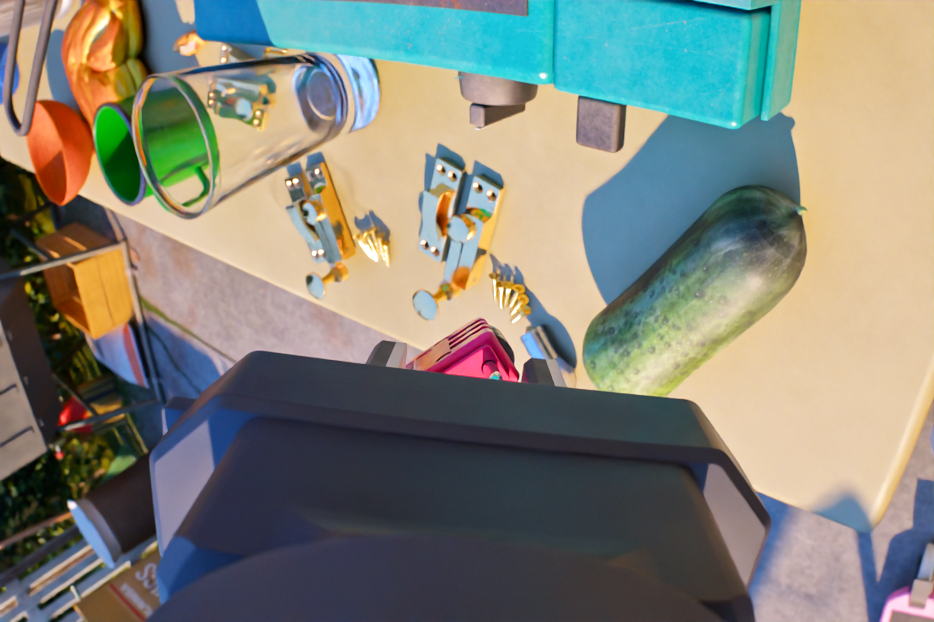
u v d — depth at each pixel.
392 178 0.476
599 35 0.270
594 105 0.295
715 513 0.132
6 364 2.194
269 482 0.107
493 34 0.297
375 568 0.064
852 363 0.338
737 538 0.133
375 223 0.504
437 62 0.322
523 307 0.448
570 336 0.442
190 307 2.317
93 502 2.806
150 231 2.290
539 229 0.423
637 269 0.395
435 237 0.458
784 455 0.384
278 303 1.972
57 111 0.667
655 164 0.362
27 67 0.785
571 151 0.388
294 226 0.561
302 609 0.059
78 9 0.608
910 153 0.280
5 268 2.360
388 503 0.106
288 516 0.099
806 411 0.365
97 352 2.834
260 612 0.060
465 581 0.062
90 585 3.143
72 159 0.678
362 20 0.336
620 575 0.069
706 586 0.094
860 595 1.226
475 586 0.062
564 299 0.433
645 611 0.064
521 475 0.119
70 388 2.802
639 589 0.067
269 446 0.117
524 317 0.458
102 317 2.507
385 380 0.142
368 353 1.815
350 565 0.065
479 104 0.335
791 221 0.298
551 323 0.447
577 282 0.423
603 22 0.266
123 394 3.131
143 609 2.519
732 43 0.240
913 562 1.128
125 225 2.399
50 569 3.186
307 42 0.364
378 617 0.057
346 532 0.095
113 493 2.836
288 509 0.101
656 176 0.364
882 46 0.268
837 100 0.292
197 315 2.308
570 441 0.128
